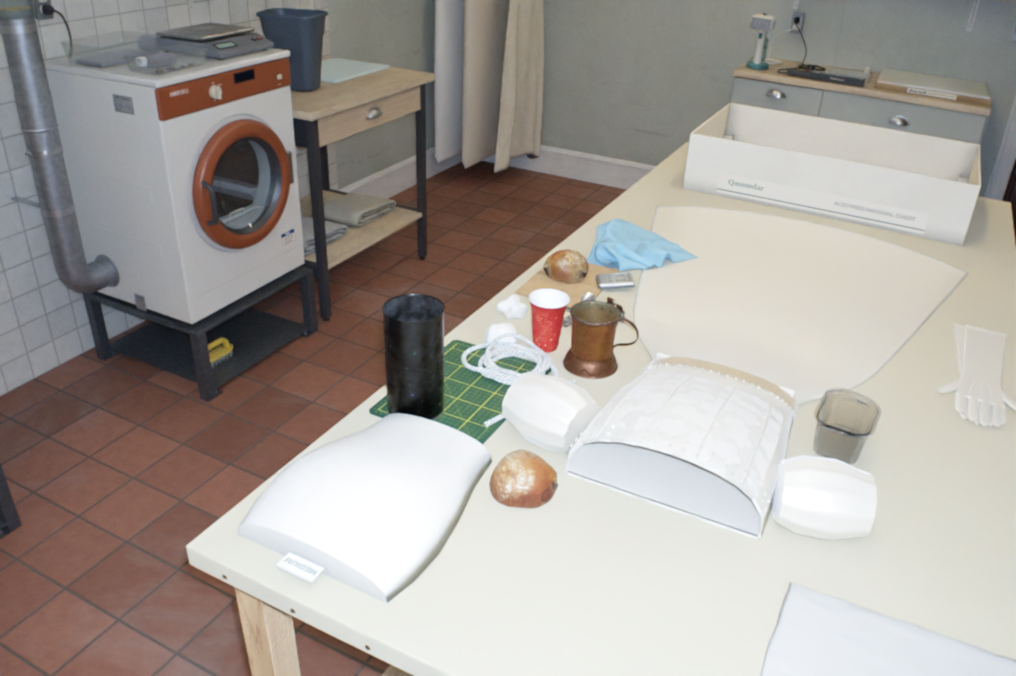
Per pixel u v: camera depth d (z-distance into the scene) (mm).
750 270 2017
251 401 2952
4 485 2257
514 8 4475
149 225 2689
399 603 1061
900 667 996
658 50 4690
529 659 992
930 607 1084
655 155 4970
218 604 2131
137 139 2537
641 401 1317
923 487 1309
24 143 2743
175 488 2522
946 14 3952
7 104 2651
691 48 4600
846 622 1058
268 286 3136
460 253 4169
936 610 1080
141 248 2758
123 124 2538
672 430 1236
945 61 4042
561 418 1306
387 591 1058
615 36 4769
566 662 990
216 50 2665
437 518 1141
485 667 979
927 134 3795
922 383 1591
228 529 1165
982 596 1103
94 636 2016
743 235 2217
